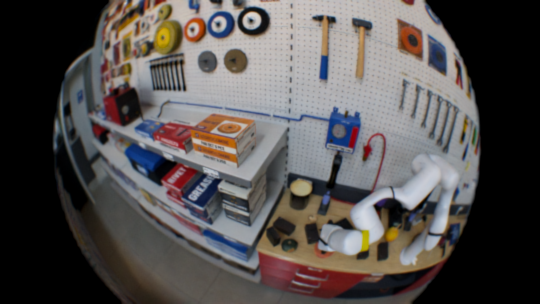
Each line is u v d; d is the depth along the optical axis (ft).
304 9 1.998
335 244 1.527
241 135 2.139
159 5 2.573
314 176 3.400
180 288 3.799
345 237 1.404
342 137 2.548
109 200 6.245
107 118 3.525
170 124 2.801
